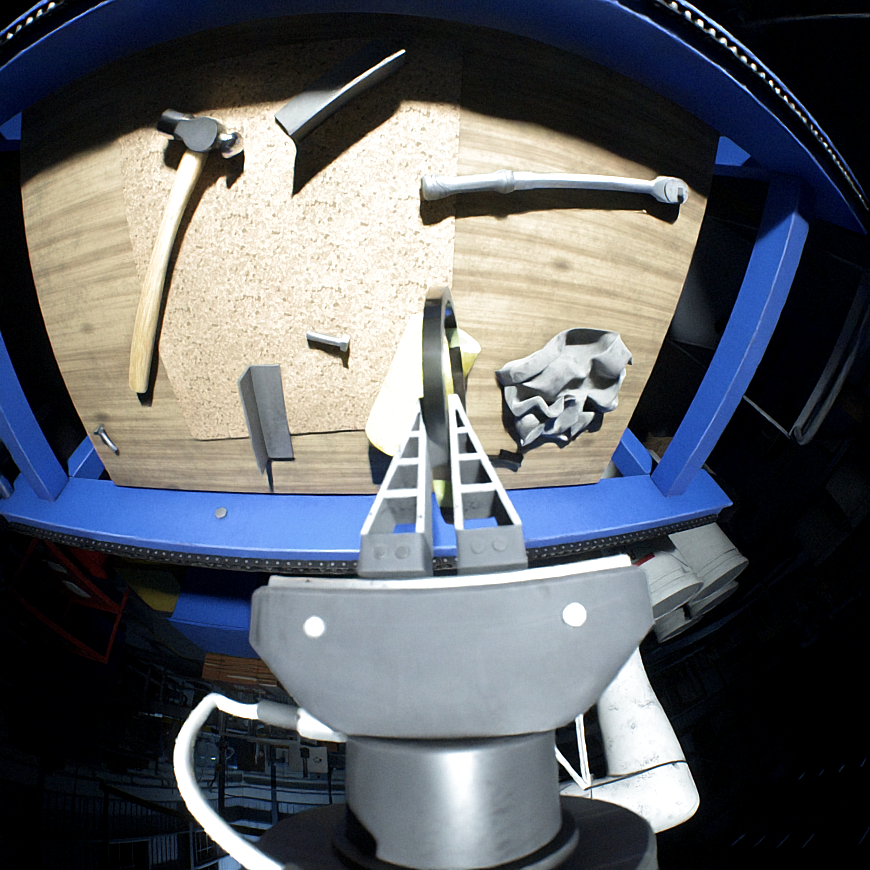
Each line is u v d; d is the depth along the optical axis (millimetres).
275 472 459
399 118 232
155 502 430
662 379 1481
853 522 836
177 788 4140
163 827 2927
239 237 271
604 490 592
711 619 4128
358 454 463
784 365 1271
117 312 277
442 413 130
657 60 166
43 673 1233
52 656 1418
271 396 380
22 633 2208
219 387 363
